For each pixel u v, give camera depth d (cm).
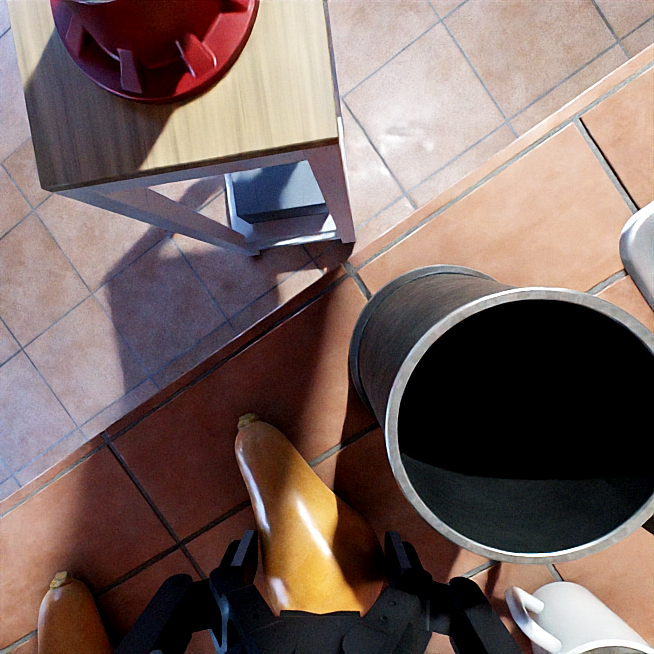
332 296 23.1
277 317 23.7
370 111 105.8
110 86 37.3
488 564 24.0
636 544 22.6
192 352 119.9
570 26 97.8
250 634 12.5
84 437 127.8
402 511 24.1
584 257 21.2
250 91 36.8
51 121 39.5
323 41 35.5
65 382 126.3
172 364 121.1
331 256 111.5
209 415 24.9
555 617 20.6
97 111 38.8
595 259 21.1
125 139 38.8
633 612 23.1
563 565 23.3
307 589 18.3
